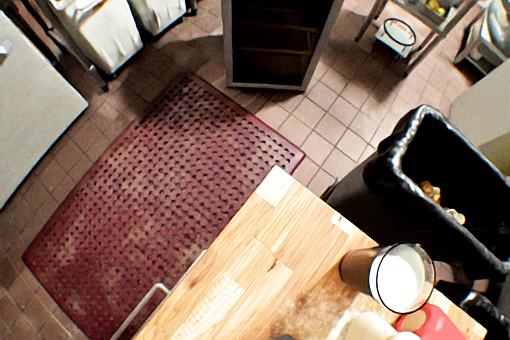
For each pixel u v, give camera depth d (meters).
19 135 1.030
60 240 1.174
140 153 1.348
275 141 1.419
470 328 0.380
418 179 0.862
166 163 1.344
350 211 1.018
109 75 1.428
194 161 1.344
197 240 1.231
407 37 1.646
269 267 0.398
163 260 1.189
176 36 1.595
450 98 1.634
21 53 0.813
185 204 1.277
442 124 0.630
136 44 1.365
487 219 0.702
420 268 0.286
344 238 0.419
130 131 1.366
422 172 0.832
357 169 1.000
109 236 1.197
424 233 0.705
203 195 1.297
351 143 1.454
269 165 1.367
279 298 0.385
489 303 0.477
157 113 1.407
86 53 1.283
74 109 1.276
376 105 1.547
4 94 0.845
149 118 1.395
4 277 1.073
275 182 0.439
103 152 1.333
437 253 0.746
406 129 0.613
